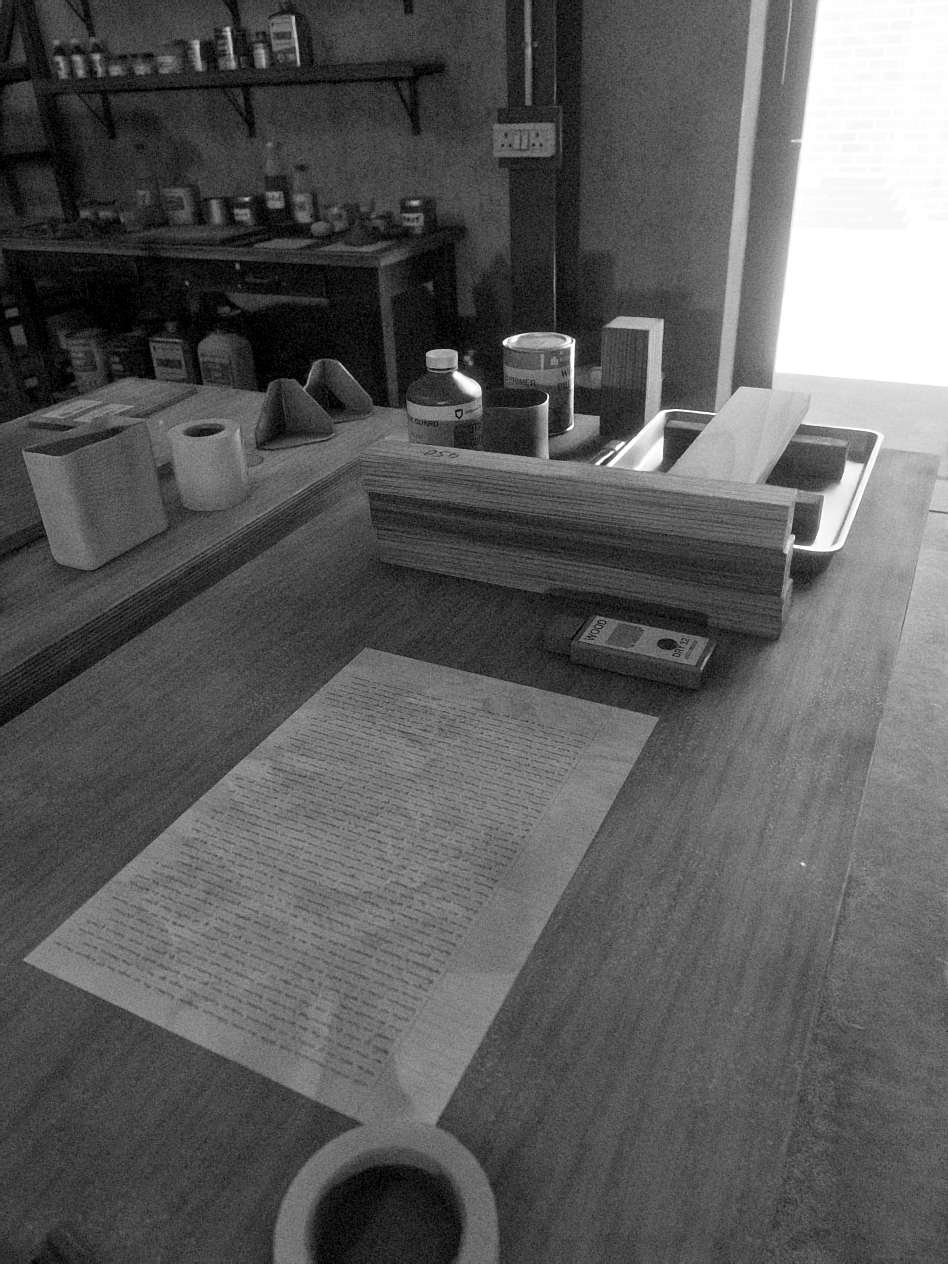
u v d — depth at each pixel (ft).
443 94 10.106
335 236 10.427
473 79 9.896
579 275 10.363
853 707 2.699
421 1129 1.594
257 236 10.670
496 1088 1.739
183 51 10.663
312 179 11.255
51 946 2.068
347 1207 1.568
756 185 10.119
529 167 9.324
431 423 3.831
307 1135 1.677
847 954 5.097
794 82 9.533
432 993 1.922
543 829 2.320
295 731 2.708
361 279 9.629
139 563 3.925
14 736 2.745
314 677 2.948
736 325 10.506
